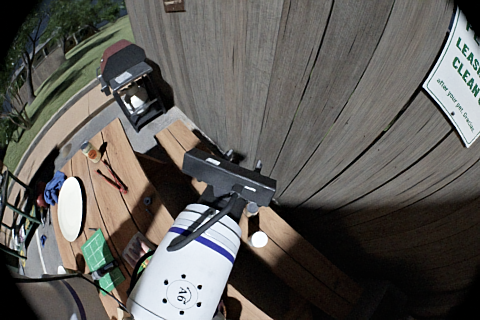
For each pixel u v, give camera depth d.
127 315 0.262
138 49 0.999
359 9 0.190
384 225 0.507
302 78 0.463
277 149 0.831
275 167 0.961
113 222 0.454
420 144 0.259
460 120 0.112
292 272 0.670
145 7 0.788
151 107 1.714
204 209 0.189
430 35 0.089
